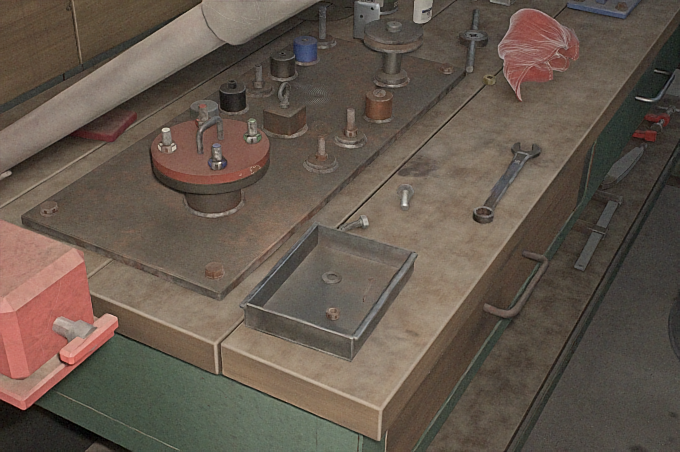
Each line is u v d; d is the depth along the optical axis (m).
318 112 1.221
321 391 0.825
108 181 1.070
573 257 2.052
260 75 1.253
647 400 2.064
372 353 0.856
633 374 2.132
